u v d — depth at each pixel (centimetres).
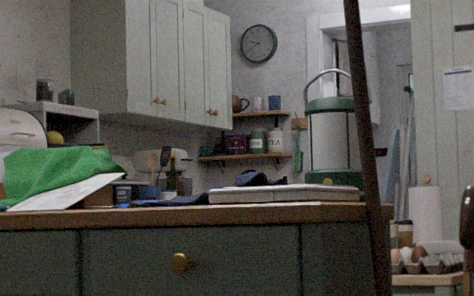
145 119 512.9
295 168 588.7
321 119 158.7
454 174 461.8
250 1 618.7
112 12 484.2
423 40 472.4
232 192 140.0
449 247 254.9
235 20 622.7
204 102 553.8
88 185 167.8
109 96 482.0
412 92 476.2
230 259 138.9
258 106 596.8
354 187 156.9
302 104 598.4
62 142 434.5
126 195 458.2
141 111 489.2
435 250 256.4
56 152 180.5
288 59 604.4
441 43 468.4
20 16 459.3
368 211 147.6
